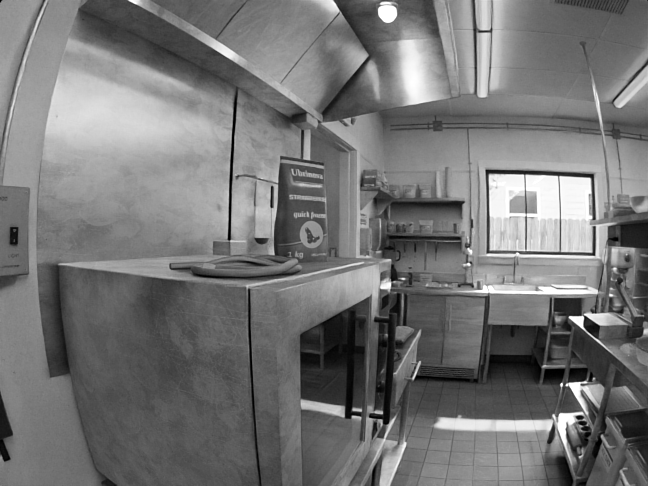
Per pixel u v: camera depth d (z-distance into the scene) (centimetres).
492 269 363.5
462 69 255.2
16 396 57.3
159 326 56.9
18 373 59.4
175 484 59.1
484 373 306.4
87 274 65.9
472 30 192.3
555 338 334.7
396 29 169.8
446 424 237.0
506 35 189.3
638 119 260.2
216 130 135.6
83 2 64.6
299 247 94.0
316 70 164.8
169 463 59.0
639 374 84.3
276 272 61.0
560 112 306.7
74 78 72.3
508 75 250.5
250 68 130.8
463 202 363.5
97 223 86.9
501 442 198.9
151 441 60.6
